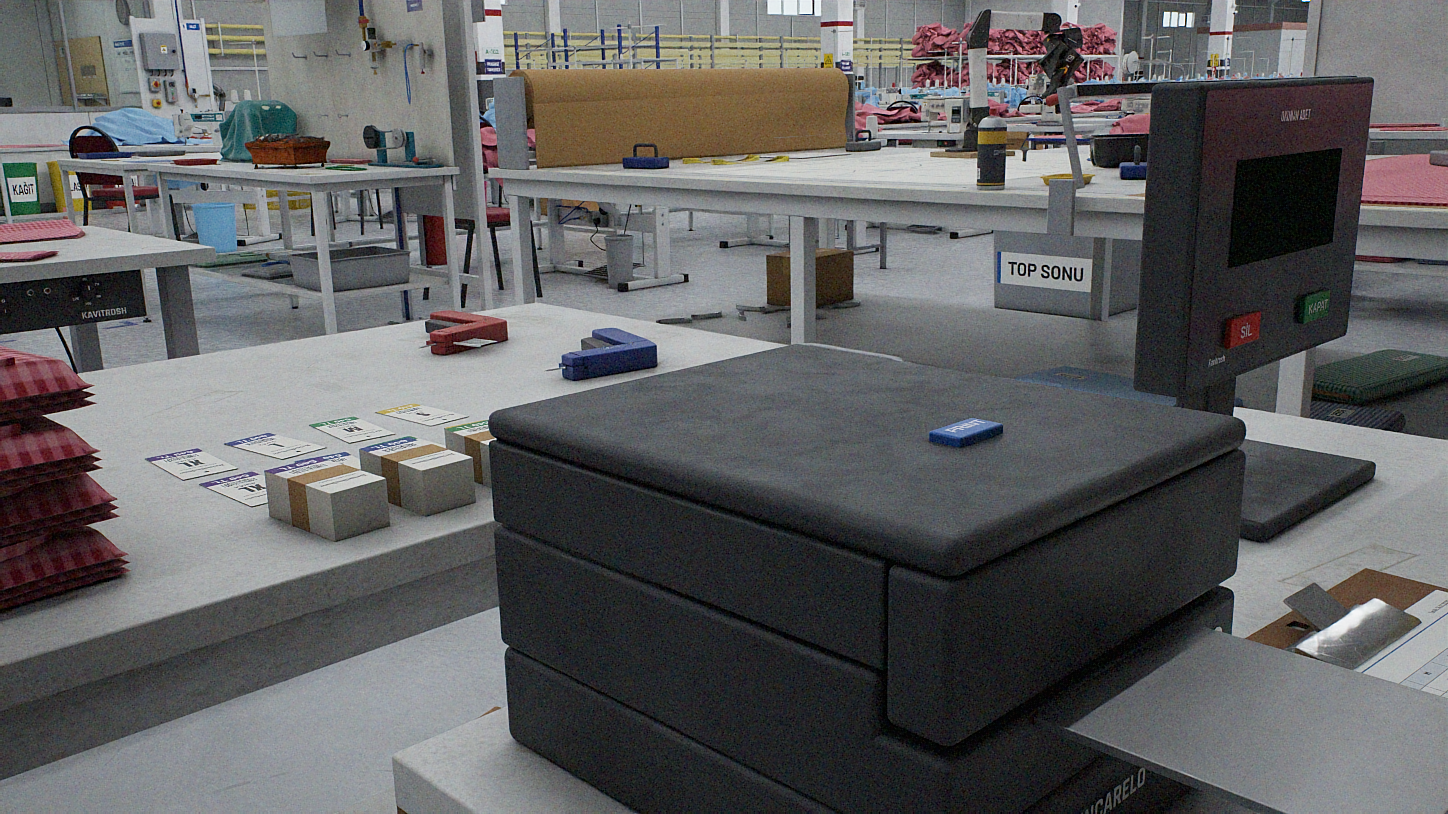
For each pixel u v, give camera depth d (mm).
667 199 3784
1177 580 508
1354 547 842
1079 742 432
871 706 432
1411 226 2318
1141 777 514
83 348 3182
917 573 408
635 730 534
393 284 5612
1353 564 812
